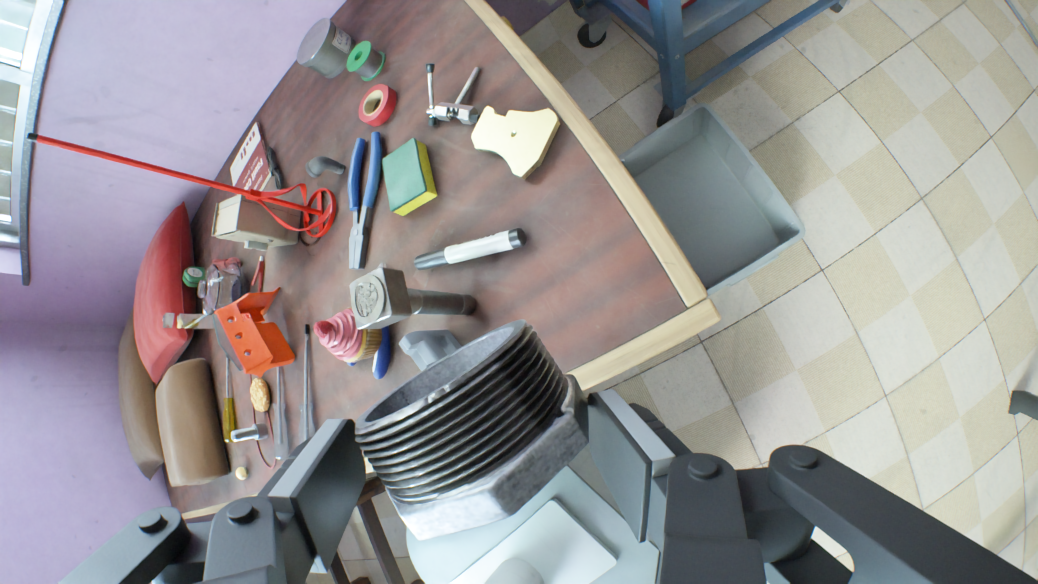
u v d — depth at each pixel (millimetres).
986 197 366
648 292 291
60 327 910
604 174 320
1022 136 285
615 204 313
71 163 551
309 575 1229
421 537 71
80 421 842
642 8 524
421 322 409
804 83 605
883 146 510
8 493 489
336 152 535
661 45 487
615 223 312
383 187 467
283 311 565
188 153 740
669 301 282
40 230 609
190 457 606
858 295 532
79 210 657
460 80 422
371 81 516
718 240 691
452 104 400
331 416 477
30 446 637
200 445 620
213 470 613
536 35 894
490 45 405
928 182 452
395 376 421
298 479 63
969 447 340
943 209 432
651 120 788
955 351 398
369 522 940
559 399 84
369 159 490
